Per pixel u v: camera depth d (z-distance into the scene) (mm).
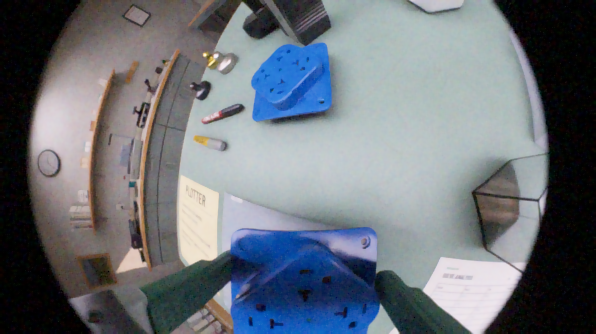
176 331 758
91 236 625
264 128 202
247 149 213
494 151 57
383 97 128
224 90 274
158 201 1148
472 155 73
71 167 494
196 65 1298
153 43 1066
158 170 1145
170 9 1013
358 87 142
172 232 1280
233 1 1379
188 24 1368
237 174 218
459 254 65
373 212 122
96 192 776
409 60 111
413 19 101
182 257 323
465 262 58
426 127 103
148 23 870
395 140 119
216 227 234
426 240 90
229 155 234
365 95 138
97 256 618
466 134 78
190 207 294
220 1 981
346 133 146
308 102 141
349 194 137
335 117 153
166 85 1064
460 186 79
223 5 1435
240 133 226
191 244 287
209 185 257
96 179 784
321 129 160
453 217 79
